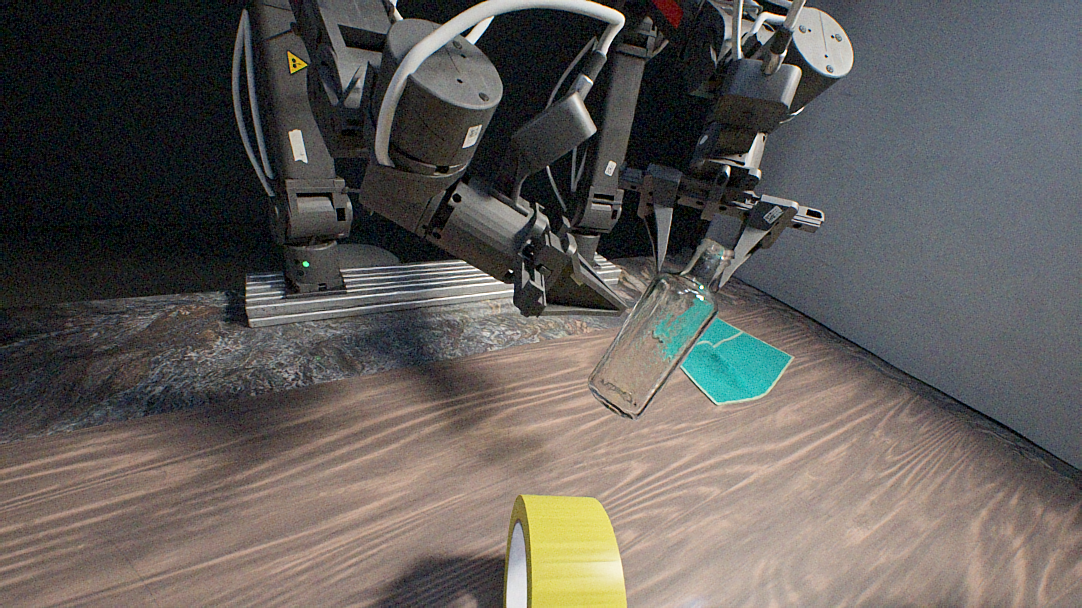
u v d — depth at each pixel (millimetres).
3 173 1820
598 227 704
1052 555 426
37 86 1740
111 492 317
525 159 256
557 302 310
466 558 320
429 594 296
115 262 1828
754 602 331
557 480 395
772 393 578
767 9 3462
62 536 288
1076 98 527
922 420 587
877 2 677
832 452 497
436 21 2320
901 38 662
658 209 351
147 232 2090
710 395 545
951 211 633
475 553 325
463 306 633
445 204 269
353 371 474
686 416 505
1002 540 430
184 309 513
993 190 595
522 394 487
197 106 2012
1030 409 596
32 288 1594
